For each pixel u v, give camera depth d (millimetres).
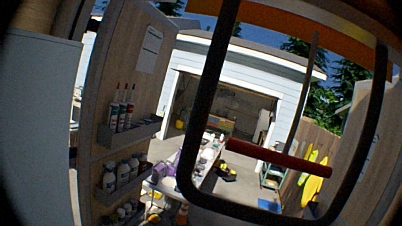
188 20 6408
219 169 4418
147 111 1358
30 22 442
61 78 351
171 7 28754
